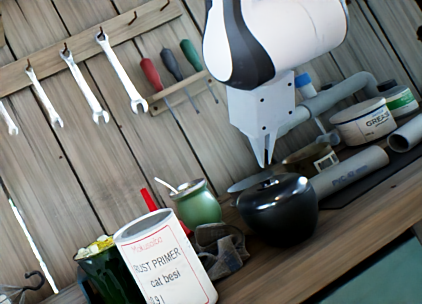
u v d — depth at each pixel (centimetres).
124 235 88.8
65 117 147.6
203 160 153.3
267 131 90.8
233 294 84.9
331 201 102.4
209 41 73.4
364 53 171.9
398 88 137.7
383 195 94.2
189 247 85.8
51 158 144.5
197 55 153.8
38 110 146.4
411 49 175.9
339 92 156.7
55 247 140.0
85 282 112.6
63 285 138.5
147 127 151.9
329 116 164.5
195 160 152.8
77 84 150.2
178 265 83.5
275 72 71.7
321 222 96.0
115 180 146.9
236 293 84.7
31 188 141.8
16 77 144.8
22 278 136.8
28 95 146.7
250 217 92.5
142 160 149.6
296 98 163.5
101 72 152.3
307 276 83.5
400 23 177.1
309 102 154.2
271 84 86.9
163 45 158.0
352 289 87.1
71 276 139.4
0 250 137.1
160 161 150.6
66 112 147.9
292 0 72.0
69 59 145.3
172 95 153.7
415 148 108.6
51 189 142.8
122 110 151.3
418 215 89.8
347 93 157.6
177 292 83.1
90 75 152.5
